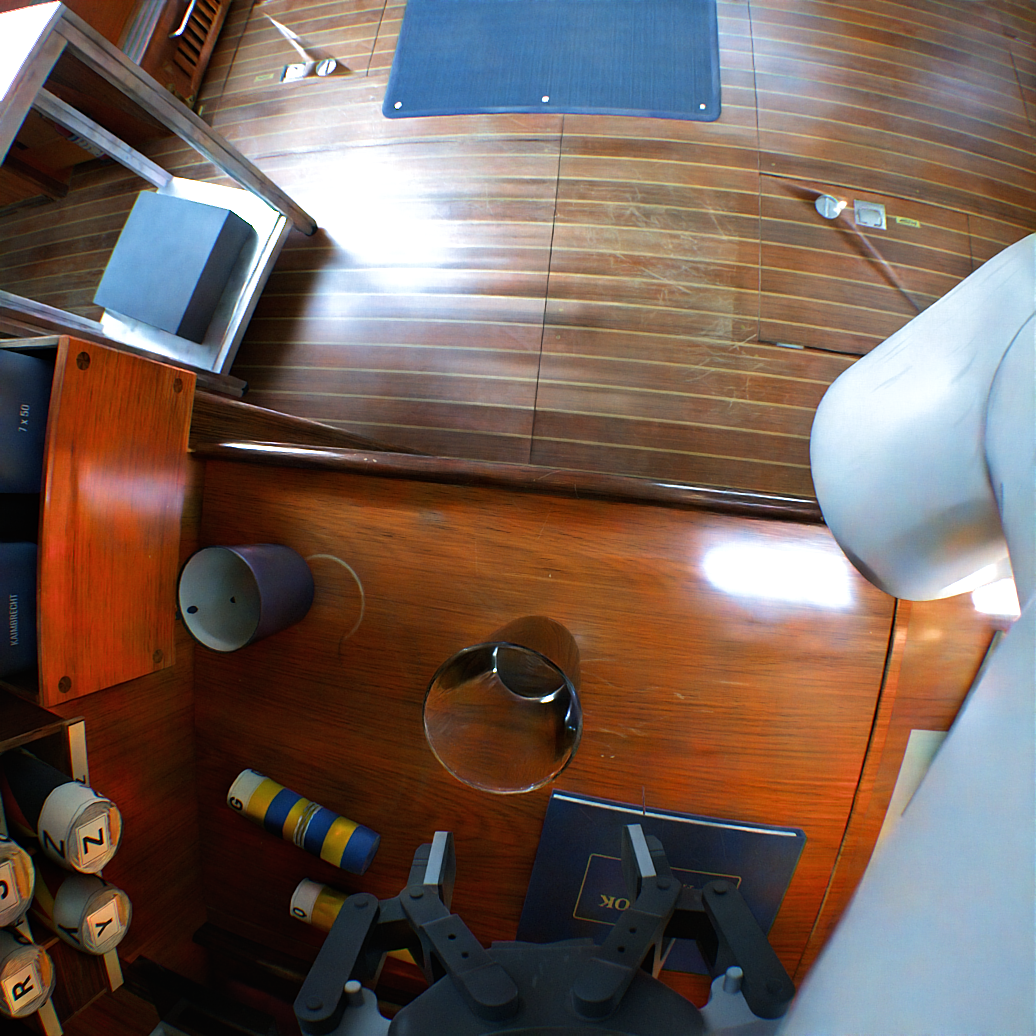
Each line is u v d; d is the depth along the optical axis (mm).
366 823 505
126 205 1560
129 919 254
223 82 1505
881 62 1161
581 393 1308
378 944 172
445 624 492
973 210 1129
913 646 422
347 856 462
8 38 558
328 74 1437
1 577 262
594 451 1303
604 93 1295
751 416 1242
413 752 497
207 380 1295
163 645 373
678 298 1270
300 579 487
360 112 1414
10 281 1667
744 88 1234
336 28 1437
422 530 496
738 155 1241
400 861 499
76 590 294
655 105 1272
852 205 1192
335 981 138
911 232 1165
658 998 129
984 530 144
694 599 456
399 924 174
